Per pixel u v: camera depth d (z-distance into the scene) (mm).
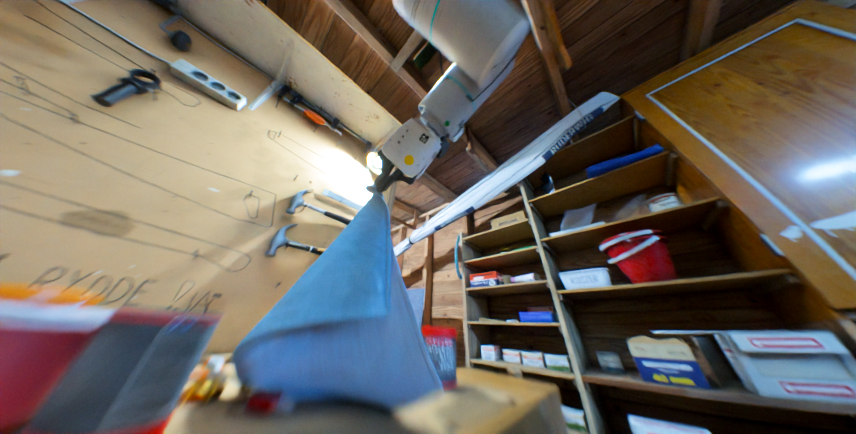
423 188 2265
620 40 1007
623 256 815
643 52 1053
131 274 412
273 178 708
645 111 956
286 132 808
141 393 127
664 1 865
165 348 142
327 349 265
